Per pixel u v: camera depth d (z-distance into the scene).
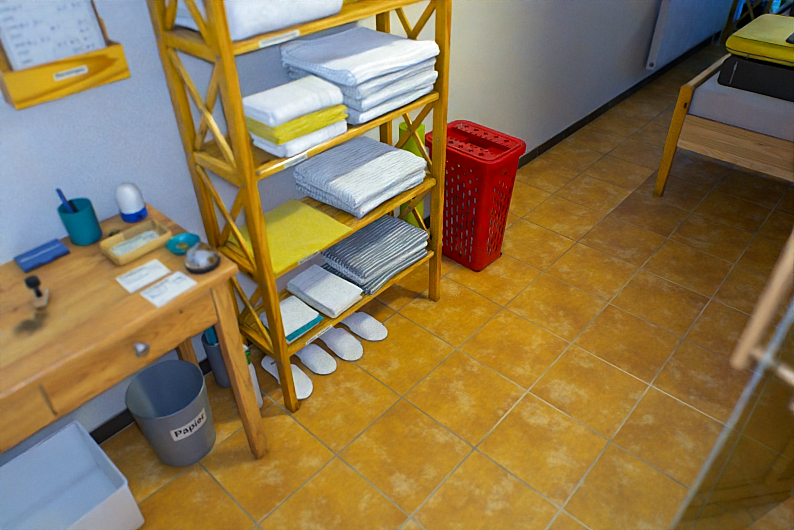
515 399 1.998
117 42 1.357
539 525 1.635
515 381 2.063
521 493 1.716
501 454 1.824
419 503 1.696
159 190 1.664
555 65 3.153
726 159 2.736
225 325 1.468
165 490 1.737
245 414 1.683
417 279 2.533
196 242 1.448
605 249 2.691
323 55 1.695
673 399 1.986
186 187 1.728
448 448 1.845
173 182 1.688
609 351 2.172
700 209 2.958
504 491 1.722
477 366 2.123
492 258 2.590
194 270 1.345
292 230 1.804
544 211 2.960
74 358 1.152
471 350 2.188
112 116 1.475
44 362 1.134
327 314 1.951
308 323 1.892
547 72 3.117
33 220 1.432
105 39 1.351
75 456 1.732
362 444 1.861
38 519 1.660
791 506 1.662
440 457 1.819
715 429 1.883
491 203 2.337
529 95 3.072
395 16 2.088
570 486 1.731
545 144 3.449
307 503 1.700
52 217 1.465
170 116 1.596
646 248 2.692
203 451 1.811
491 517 1.657
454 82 2.522
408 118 2.038
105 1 1.349
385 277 2.092
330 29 1.890
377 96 1.642
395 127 2.347
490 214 2.376
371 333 2.253
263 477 1.770
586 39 3.305
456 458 1.815
